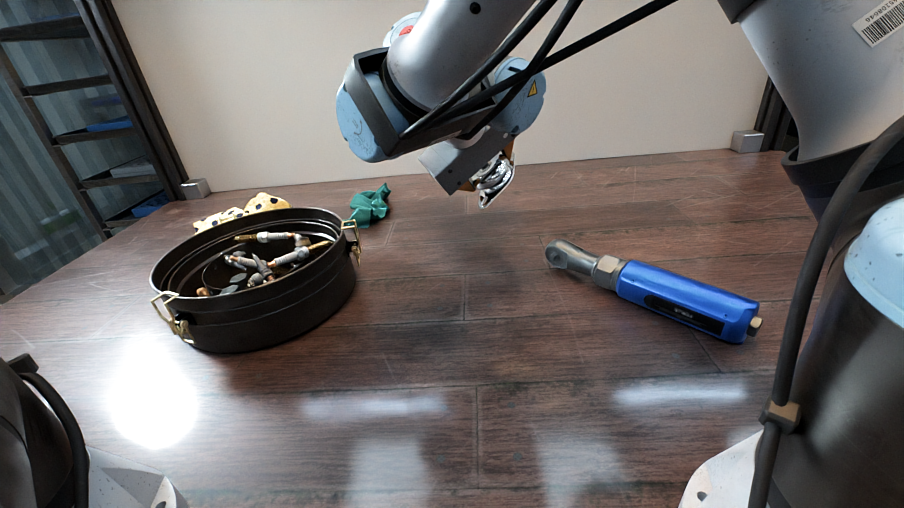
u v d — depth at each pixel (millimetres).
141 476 244
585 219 585
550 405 311
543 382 331
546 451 278
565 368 342
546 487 256
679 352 344
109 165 3262
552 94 760
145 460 302
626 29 698
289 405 337
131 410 348
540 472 265
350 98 272
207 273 455
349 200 753
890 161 164
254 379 367
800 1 173
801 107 195
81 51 3064
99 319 481
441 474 271
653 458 265
